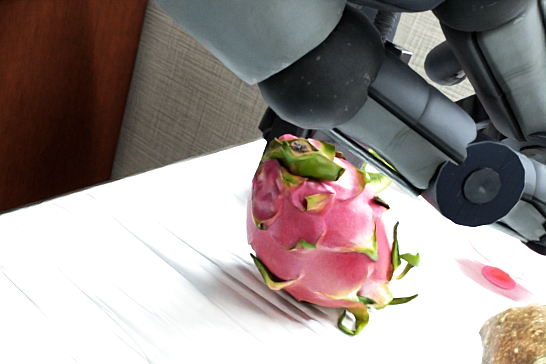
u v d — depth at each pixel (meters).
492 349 0.252
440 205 0.092
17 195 0.888
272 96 0.085
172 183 0.365
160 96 0.944
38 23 0.754
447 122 0.088
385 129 0.088
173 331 0.247
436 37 0.671
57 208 0.301
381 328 0.299
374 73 0.083
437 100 0.088
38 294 0.241
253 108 0.845
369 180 0.247
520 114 0.099
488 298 0.366
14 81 0.771
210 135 0.905
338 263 0.248
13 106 0.791
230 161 0.425
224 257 0.311
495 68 0.088
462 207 0.092
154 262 0.287
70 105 0.881
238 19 0.074
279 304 0.289
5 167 0.838
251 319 0.271
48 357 0.214
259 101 0.836
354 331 0.285
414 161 0.091
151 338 0.239
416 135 0.088
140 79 0.960
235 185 0.393
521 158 0.096
